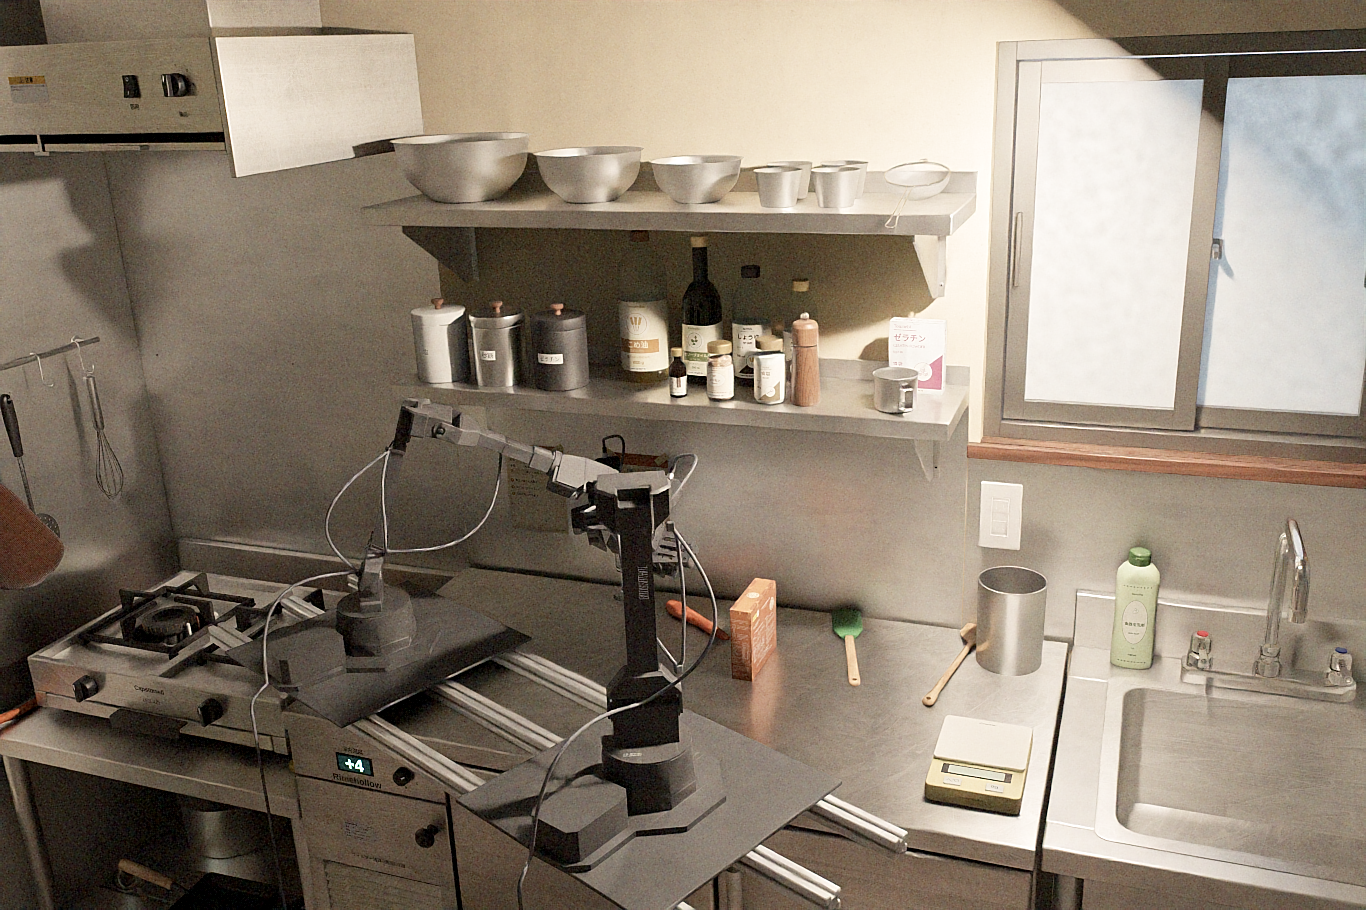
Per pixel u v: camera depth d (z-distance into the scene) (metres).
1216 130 1.851
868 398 2.004
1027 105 1.934
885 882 1.690
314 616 2.251
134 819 2.776
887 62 1.943
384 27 2.232
